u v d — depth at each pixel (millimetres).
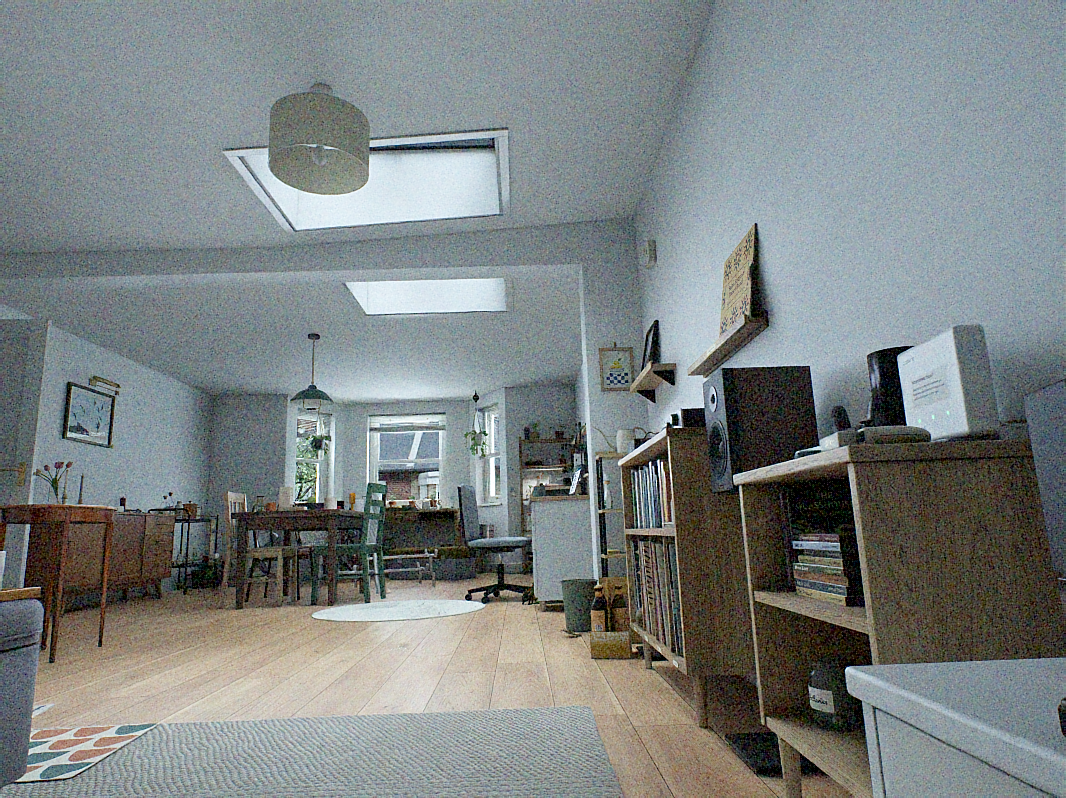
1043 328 971
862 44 1439
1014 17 1008
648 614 2303
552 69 2721
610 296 4034
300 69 2582
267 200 3488
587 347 3969
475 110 2935
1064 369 936
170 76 2554
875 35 1387
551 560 4392
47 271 4005
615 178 3642
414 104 2854
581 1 2383
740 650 1734
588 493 4492
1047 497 559
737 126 2237
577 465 5606
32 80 2540
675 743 1635
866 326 1458
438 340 6495
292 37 2417
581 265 4072
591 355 3960
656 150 3408
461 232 4098
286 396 8645
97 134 2888
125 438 6655
